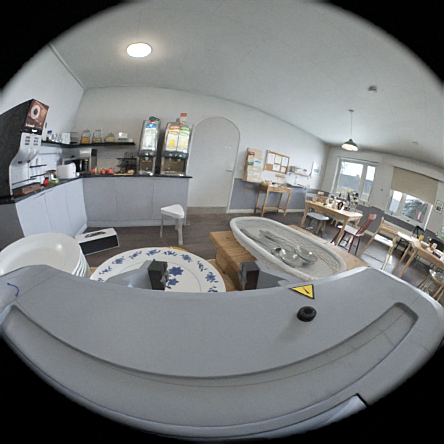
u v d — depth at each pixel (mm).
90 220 1631
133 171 1737
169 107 1933
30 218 468
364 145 2613
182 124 1748
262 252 242
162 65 1023
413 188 1733
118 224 1909
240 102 2327
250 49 720
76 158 1339
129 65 841
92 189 1511
